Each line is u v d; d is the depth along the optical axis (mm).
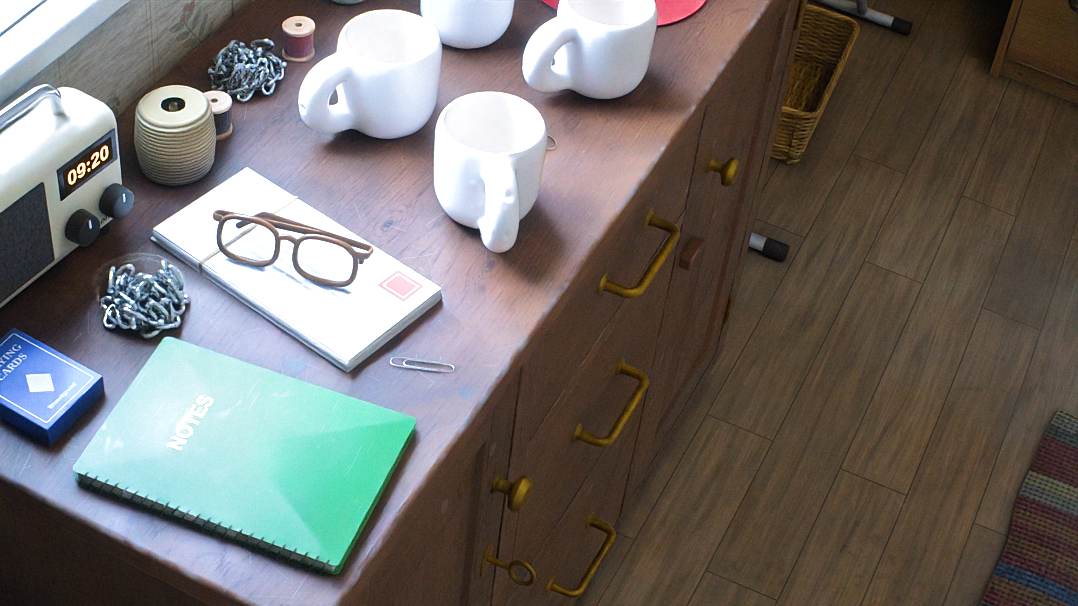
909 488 2345
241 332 1254
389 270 1302
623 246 1542
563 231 1377
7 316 1241
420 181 1406
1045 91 3135
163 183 1362
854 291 2645
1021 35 3063
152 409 1172
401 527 1150
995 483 2367
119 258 1301
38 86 1194
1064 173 2946
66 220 1244
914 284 2673
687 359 2153
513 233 1299
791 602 2177
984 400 2492
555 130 1476
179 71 1489
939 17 3291
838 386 2484
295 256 1274
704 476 2327
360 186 1393
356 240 1282
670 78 1553
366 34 1441
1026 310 2655
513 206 1286
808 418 2429
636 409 1935
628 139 1477
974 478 2371
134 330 1244
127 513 1116
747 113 1887
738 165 1771
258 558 1101
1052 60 3065
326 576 1096
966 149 2964
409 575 1291
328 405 1193
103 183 1267
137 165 1386
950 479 2365
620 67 1473
